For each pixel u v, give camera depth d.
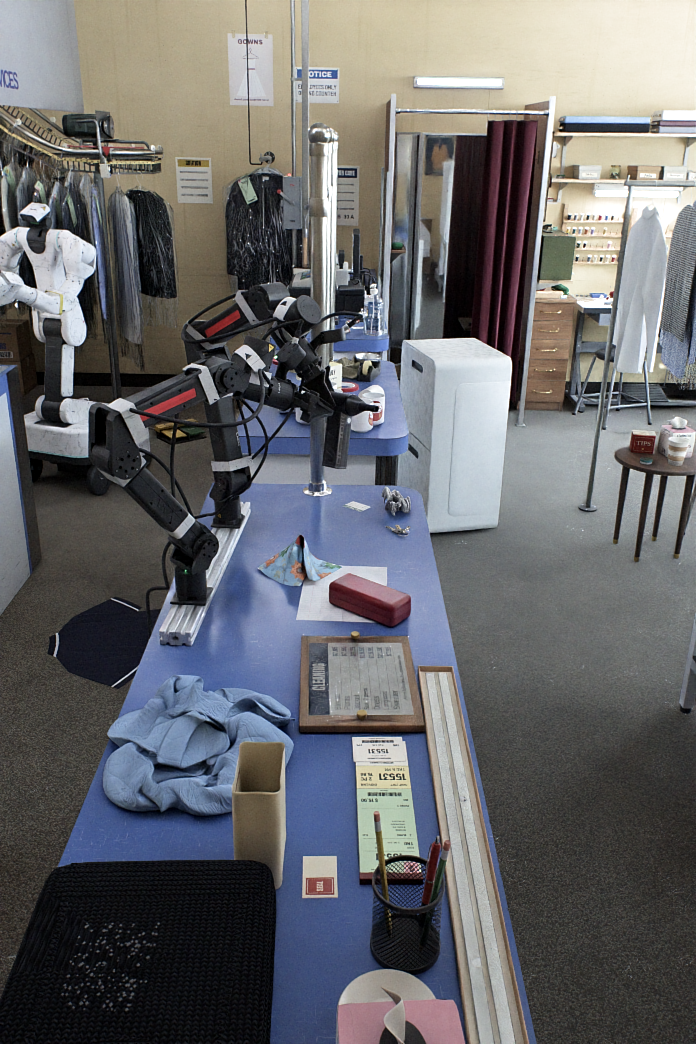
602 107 6.269
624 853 2.490
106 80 6.204
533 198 5.893
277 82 6.207
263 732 1.357
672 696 3.200
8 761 2.804
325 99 6.245
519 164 5.610
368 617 1.774
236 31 6.091
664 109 6.275
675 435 4.114
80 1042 0.845
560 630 3.616
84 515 4.621
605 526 4.612
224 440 2.034
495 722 3.033
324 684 1.534
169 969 0.919
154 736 1.363
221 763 1.314
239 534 2.132
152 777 1.308
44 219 4.433
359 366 3.716
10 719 3.004
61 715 3.028
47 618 3.632
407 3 6.029
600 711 3.105
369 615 1.769
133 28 6.086
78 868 1.041
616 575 4.088
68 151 5.279
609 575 4.087
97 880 1.024
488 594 3.892
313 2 6.026
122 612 3.667
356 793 1.304
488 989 1.011
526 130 5.469
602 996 2.077
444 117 6.290
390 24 6.075
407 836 1.216
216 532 2.100
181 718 1.371
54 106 5.645
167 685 1.459
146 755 1.326
